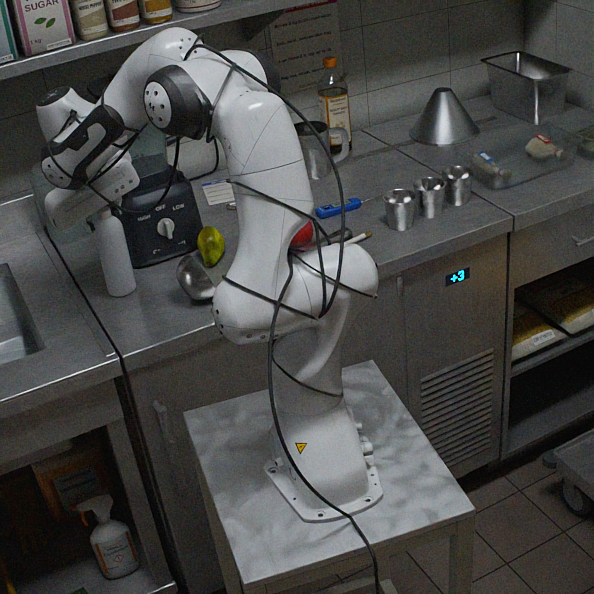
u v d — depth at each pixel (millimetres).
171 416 1816
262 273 1226
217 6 1934
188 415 1612
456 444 2308
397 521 1338
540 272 2161
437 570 2269
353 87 2487
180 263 1779
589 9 2377
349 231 1962
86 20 1792
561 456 2311
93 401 1724
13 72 1759
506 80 2471
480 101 2647
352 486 1359
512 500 2450
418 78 2575
